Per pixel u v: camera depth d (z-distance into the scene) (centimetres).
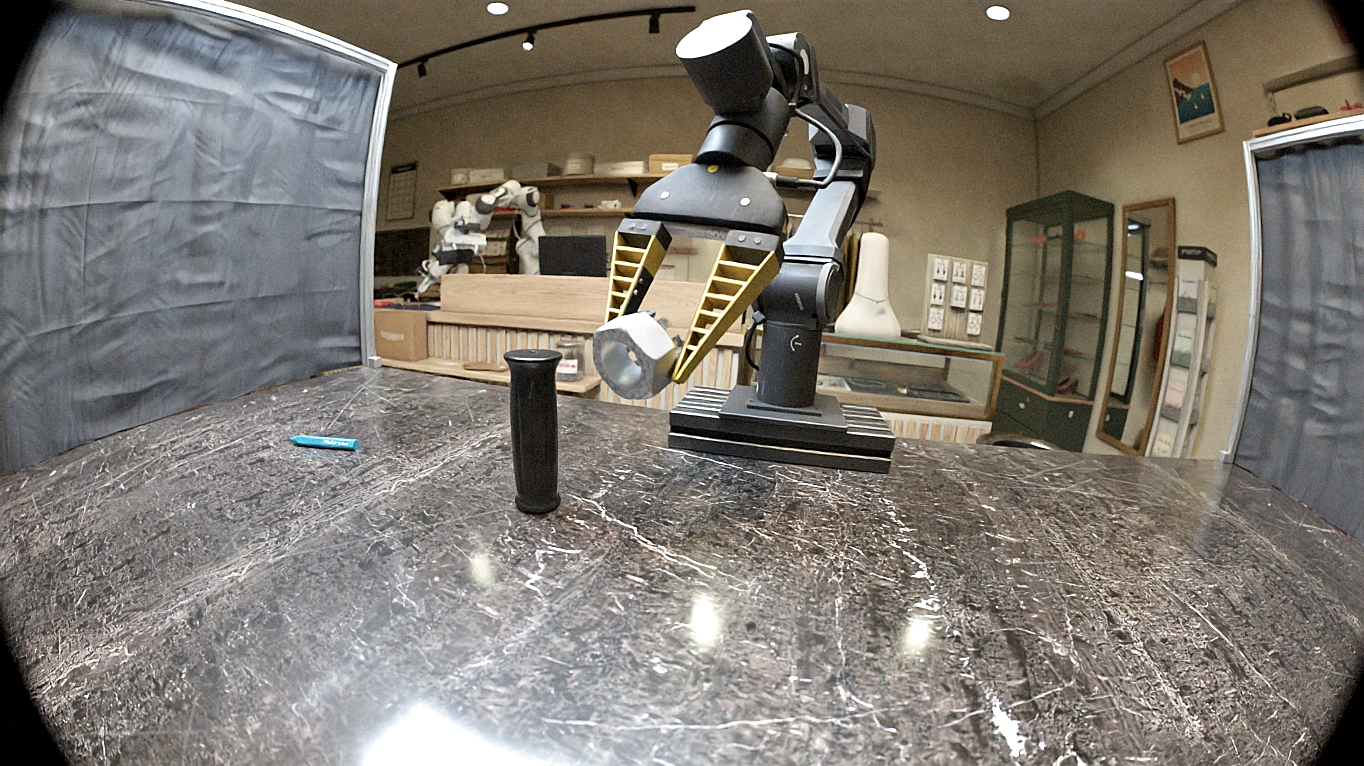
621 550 27.5
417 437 41.8
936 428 141.5
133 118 17.3
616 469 40.0
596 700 15.6
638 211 31.3
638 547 28.1
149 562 12.1
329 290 61.6
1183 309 115.0
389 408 49.4
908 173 315.4
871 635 20.1
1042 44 180.8
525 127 364.5
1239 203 87.4
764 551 28.4
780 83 31.9
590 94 348.7
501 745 12.4
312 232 55.9
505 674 16.2
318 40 41.6
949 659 17.6
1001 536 29.1
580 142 358.6
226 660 10.2
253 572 16.7
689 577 25.3
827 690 16.6
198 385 37.4
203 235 34.9
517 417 29.4
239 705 8.5
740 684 17.2
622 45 291.6
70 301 14.3
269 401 44.8
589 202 367.3
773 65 30.4
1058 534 28.3
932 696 15.4
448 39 253.1
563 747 13.0
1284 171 20.0
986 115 290.2
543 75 342.1
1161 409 128.4
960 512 33.5
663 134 345.3
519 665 16.9
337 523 24.4
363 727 11.0
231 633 11.9
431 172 390.1
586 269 180.5
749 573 25.9
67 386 14.5
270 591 16.0
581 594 22.8
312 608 16.2
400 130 388.7
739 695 16.5
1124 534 26.3
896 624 20.8
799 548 28.9
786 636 20.4
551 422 30.3
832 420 43.3
